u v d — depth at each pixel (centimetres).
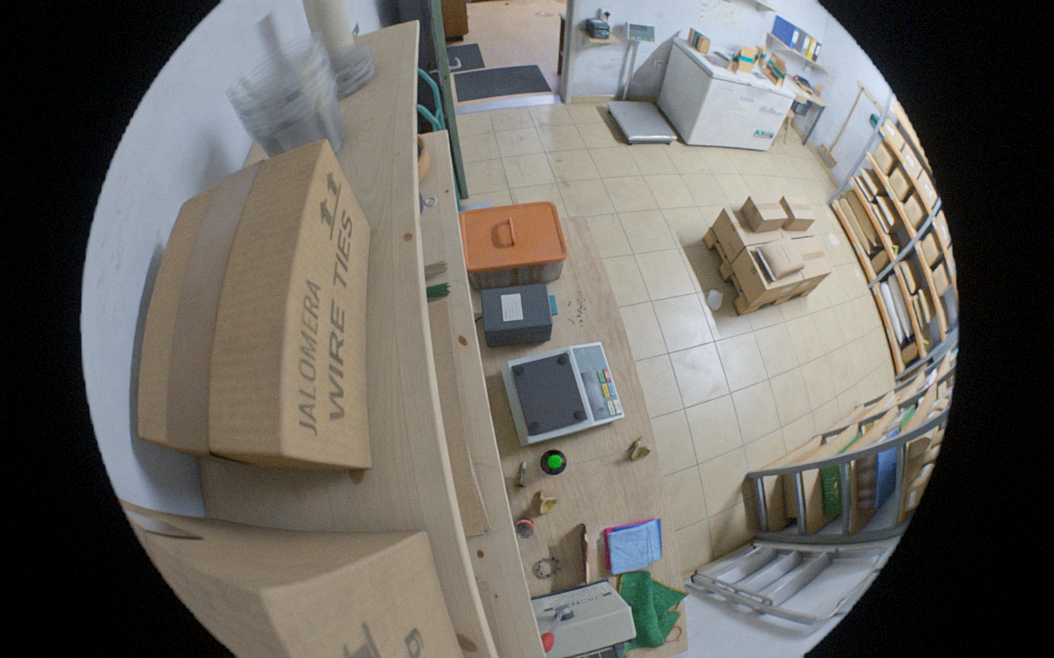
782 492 159.1
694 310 216.1
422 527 21.7
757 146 271.9
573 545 90.7
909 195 143.9
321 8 33.5
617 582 85.4
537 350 112.6
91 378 8.3
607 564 87.2
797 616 51.3
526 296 104.3
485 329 100.7
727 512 168.6
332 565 10.0
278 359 14.6
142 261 17.7
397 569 14.3
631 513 93.8
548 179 254.7
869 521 79.4
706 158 270.2
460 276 65.2
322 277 19.9
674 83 250.9
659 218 242.5
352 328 24.1
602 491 96.6
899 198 152.2
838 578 58.4
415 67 42.3
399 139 35.2
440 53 141.1
